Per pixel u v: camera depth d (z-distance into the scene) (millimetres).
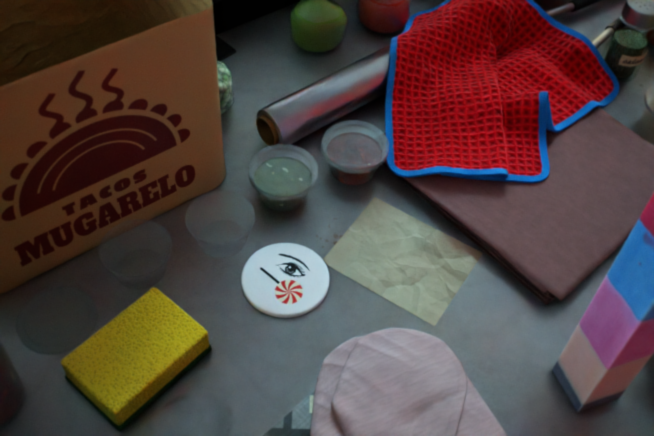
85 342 591
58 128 569
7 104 528
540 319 660
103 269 670
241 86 826
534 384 621
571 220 711
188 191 709
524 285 680
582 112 800
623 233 705
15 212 598
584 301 674
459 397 600
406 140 763
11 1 670
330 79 775
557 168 753
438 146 754
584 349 575
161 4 672
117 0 738
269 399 601
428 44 819
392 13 866
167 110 627
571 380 604
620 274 510
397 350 623
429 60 817
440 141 757
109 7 738
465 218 708
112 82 572
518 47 877
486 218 709
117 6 743
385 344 628
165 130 641
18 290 652
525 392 616
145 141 634
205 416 590
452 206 716
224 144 771
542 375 627
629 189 740
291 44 874
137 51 568
